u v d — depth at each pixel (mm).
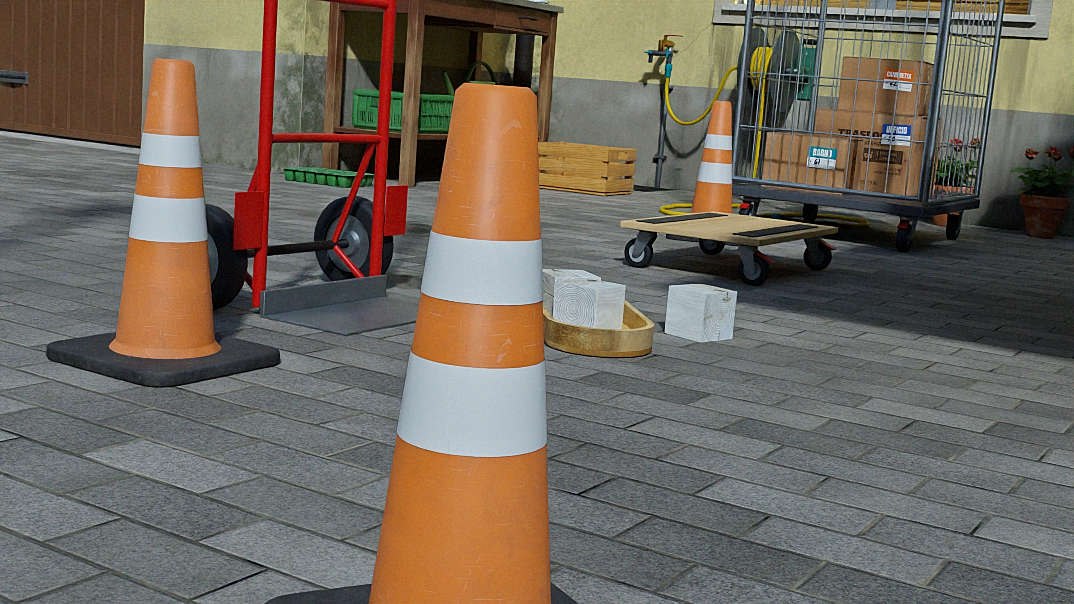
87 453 1477
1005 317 3051
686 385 2067
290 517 1320
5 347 1964
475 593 929
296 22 5412
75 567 1148
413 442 938
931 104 4165
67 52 6578
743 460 1659
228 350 1965
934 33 5663
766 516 1441
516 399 929
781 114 6080
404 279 2922
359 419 1713
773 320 2754
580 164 5703
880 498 1541
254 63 5562
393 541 951
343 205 2703
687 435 1761
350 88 5697
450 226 920
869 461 1700
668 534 1357
